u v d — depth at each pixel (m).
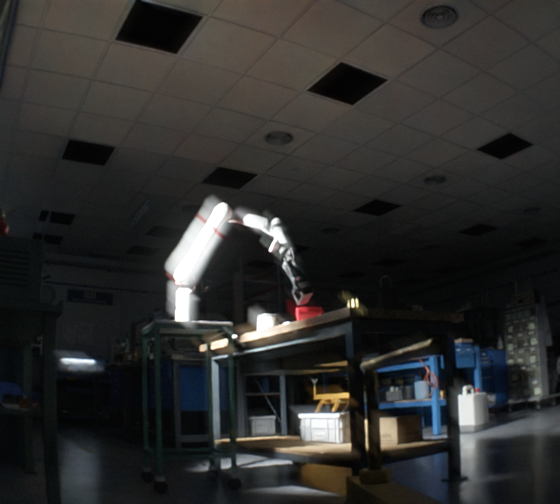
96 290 9.813
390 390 6.429
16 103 4.591
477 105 5.044
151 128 5.339
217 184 6.827
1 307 1.777
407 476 2.690
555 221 8.743
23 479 2.399
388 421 2.550
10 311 1.858
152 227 8.349
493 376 7.232
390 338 2.466
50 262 9.254
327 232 8.898
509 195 7.488
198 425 5.266
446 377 2.553
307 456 2.433
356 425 2.161
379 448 0.688
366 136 5.706
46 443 1.734
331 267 11.284
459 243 9.886
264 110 5.122
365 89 4.787
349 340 2.281
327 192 7.241
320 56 4.288
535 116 5.207
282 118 5.286
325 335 2.443
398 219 8.421
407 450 2.271
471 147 5.969
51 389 1.807
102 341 9.612
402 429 2.517
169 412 5.851
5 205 7.088
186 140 5.644
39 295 1.924
